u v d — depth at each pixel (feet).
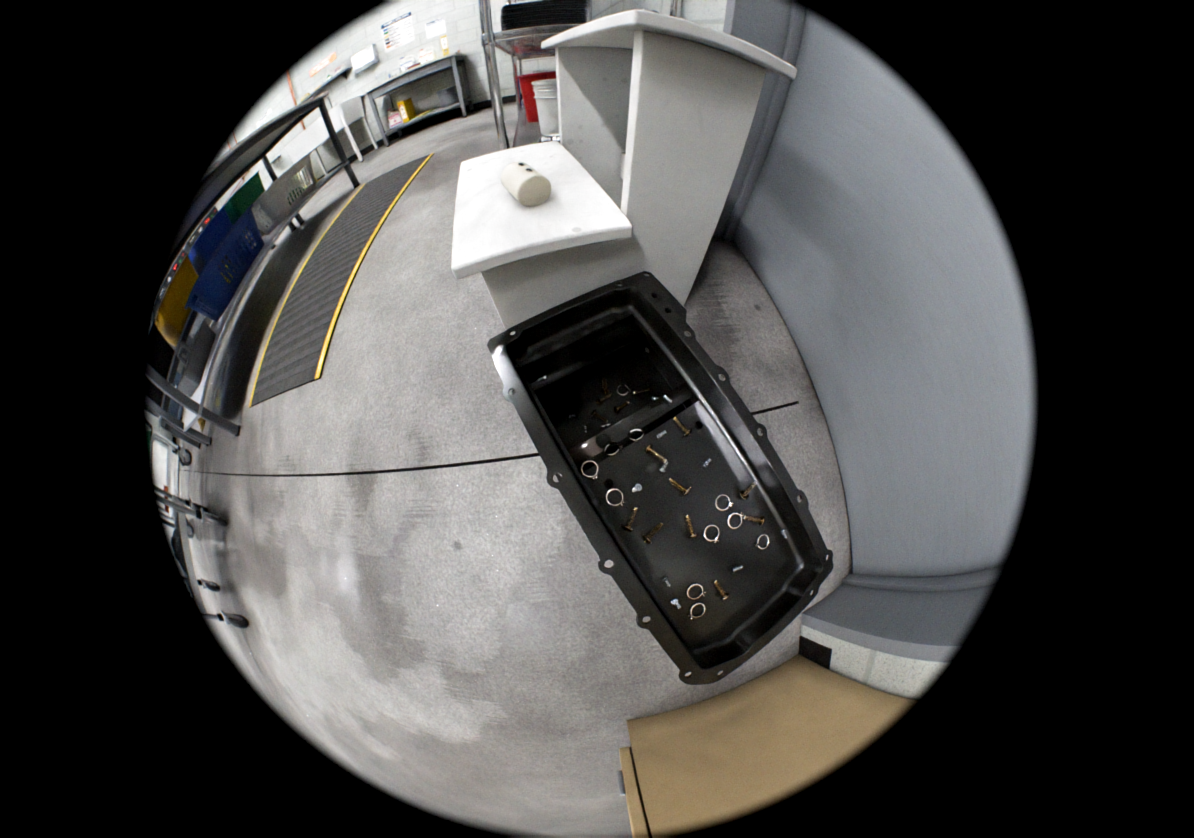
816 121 0.638
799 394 1.546
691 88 0.437
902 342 0.757
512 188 0.881
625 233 0.929
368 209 2.638
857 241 0.867
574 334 1.279
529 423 0.971
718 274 1.922
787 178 1.168
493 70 0.871
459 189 1.082
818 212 1.062
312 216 3.279
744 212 1.783
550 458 0.926
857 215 0.784
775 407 1.522
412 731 0.550
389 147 4.861
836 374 1.310
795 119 0.774
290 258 2.562
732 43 0.202
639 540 0.952
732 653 0.662
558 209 0.947
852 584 0.939
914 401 0.716
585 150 1.393
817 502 1.276
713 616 0.815
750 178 1.453
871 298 0.907
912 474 0.709
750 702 0.649
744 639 0.699
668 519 0.980
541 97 1.734
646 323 1.295
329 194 3.778
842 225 0.926
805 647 0.841
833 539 1.171
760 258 1.805
